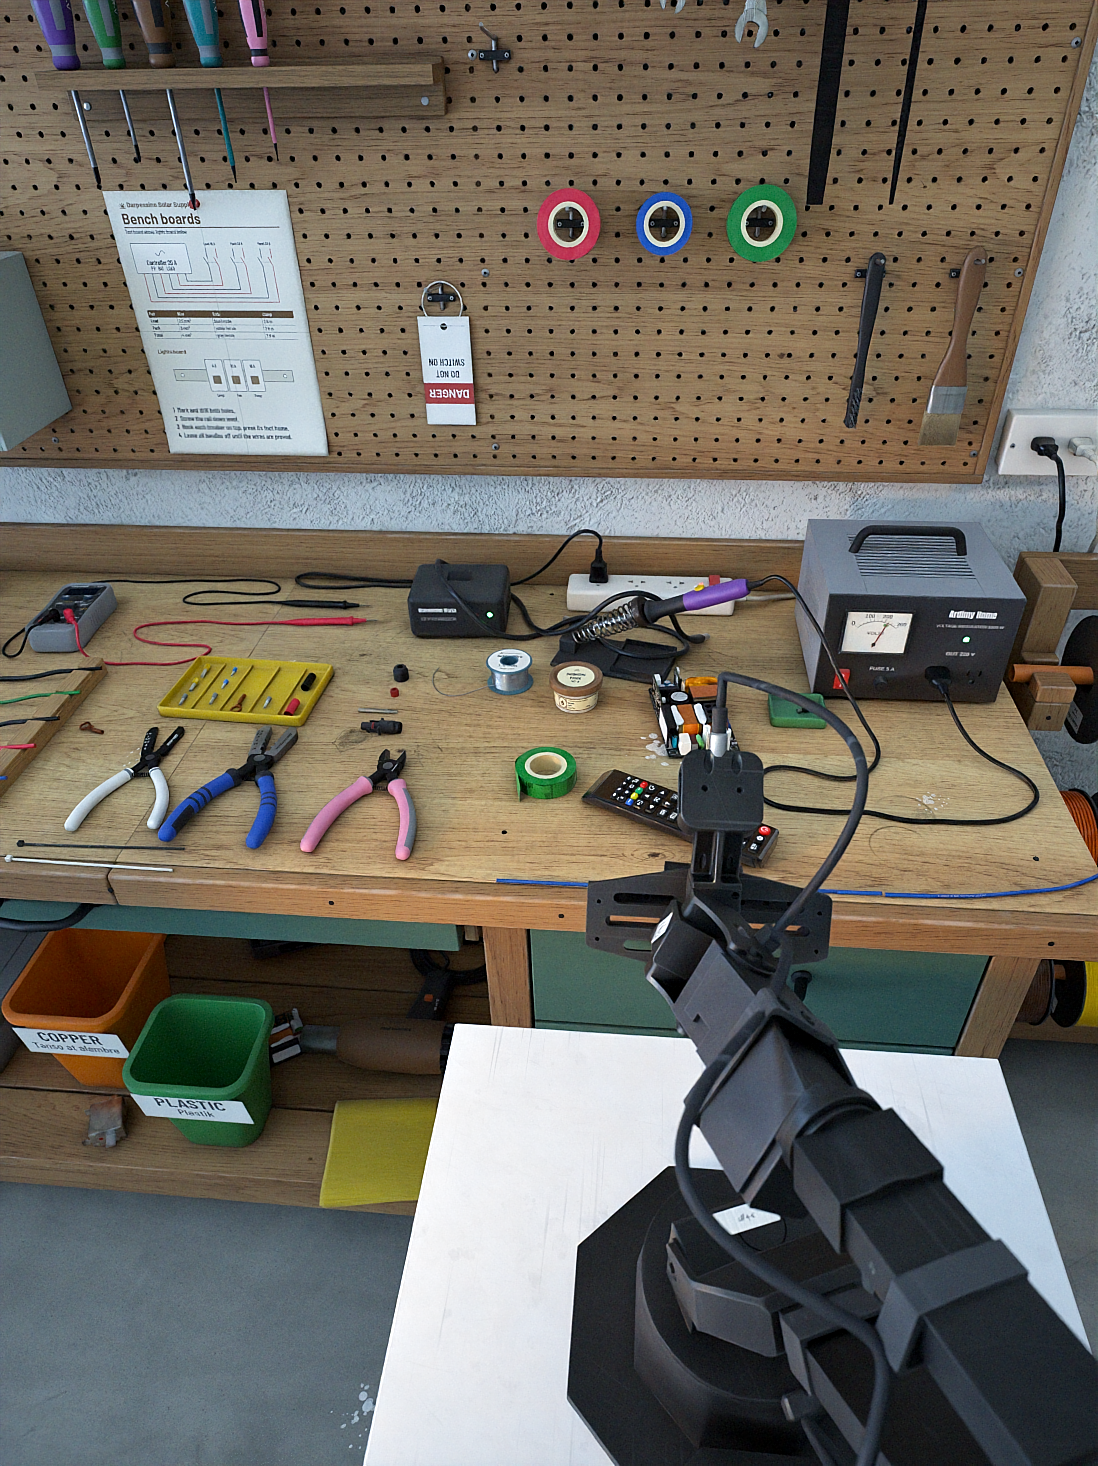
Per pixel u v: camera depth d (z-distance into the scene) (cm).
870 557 106.0
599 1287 60.5
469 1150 68.9
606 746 101.4
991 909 82.2
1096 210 100.1
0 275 106.7
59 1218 150.1
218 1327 137.1
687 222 98.5
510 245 105.1
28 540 133.7
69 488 130.4
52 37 93.0
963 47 91.1
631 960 95.0
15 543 134.1
